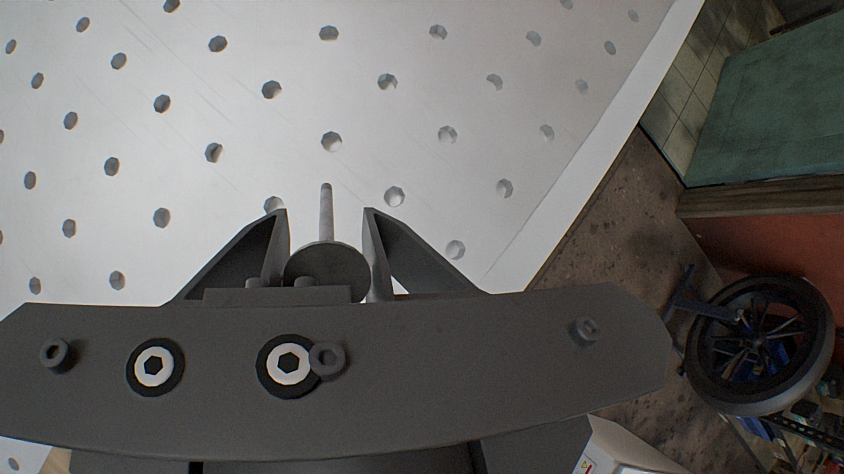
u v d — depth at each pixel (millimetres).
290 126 212
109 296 192
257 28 208
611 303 57
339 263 95
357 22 219
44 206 183
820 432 742
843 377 880
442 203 228
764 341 938
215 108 204
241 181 207
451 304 53
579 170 248
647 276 1294
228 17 205
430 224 226
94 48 188
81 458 51
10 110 176
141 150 196
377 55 221
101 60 190
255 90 209
